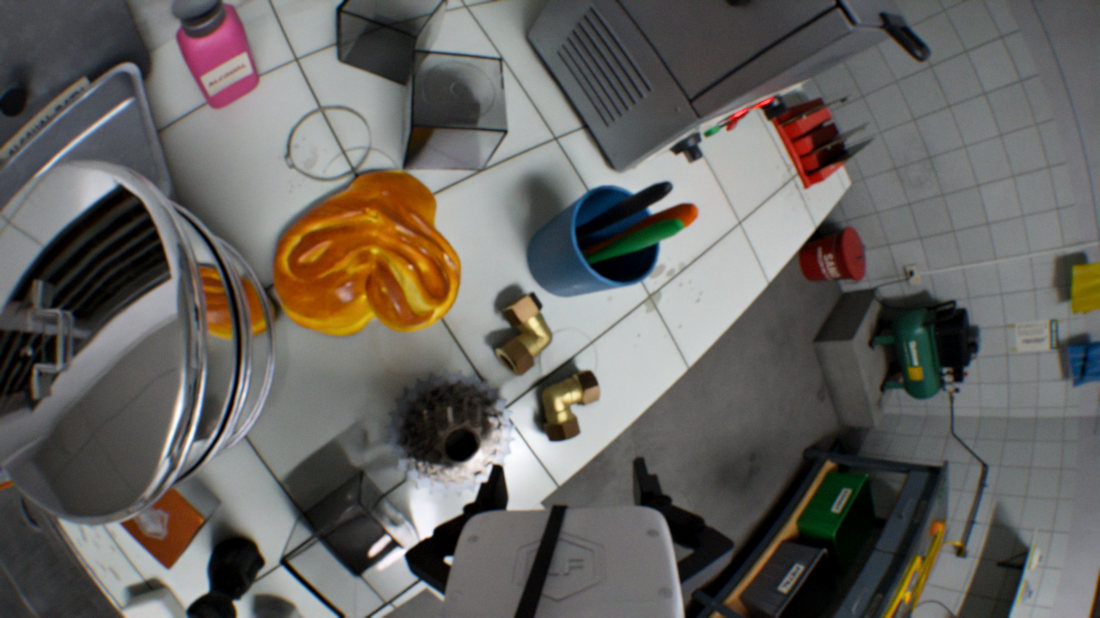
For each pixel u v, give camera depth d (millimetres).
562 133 412
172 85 244
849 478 1509
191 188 256
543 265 346
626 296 422
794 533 1521
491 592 134
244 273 209
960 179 1235
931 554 1046
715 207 497
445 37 367
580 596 129
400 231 290
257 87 284
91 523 79
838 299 2103
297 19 301
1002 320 1285
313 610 257
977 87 950
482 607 126
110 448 88
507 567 147
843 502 1412
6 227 66
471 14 383
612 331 411
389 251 288
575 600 127
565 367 385
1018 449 1172
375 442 307
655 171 460
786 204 574
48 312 75
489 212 370
